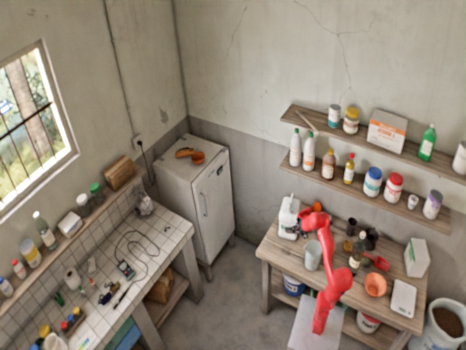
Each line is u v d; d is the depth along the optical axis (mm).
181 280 2436
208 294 2688
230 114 2374
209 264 2619
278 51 1838
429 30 1220
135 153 2222
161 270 1931
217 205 2486
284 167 2025
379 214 1951
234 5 1851
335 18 1509
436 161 1404
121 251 2014
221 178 2437
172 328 2452
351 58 1568
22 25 1206
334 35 1563
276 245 2073
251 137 2359
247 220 2932
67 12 1421
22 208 1451
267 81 2007
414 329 1474
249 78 2086
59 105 1577
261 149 2357
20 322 1522
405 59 1373
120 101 1964
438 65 1270
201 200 2240
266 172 2448
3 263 1380
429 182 1598
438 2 1126
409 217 1582
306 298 1869
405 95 1465
